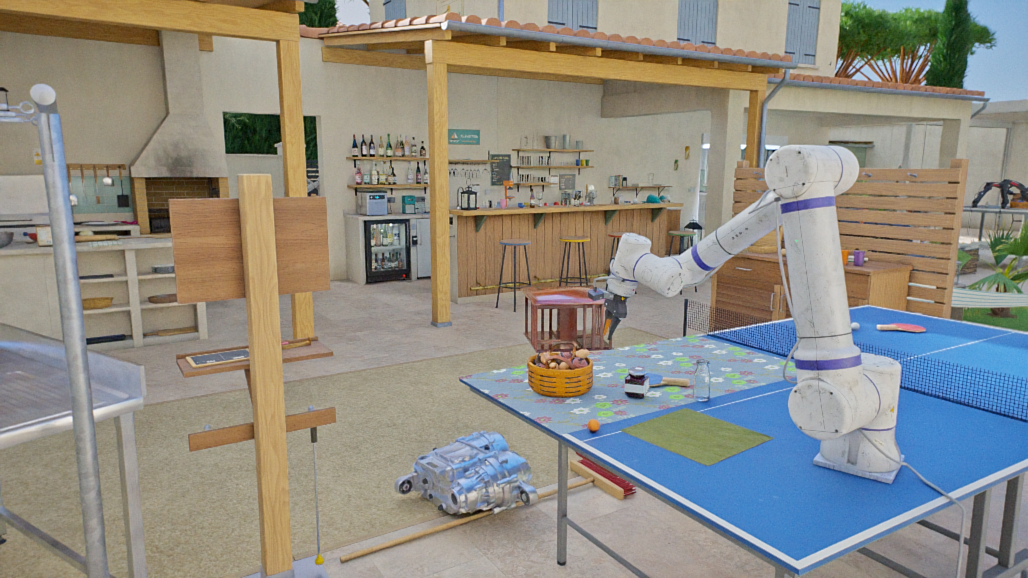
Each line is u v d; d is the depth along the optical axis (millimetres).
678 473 1887
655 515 3188
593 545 2936
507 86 10545
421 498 3338
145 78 8036
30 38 7448
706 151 17331
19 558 2870
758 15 13178
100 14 4668
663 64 7839
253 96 8665
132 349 6001
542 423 2240
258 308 2321
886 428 1874
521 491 3072
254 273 2297
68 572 2767
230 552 2889
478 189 10537
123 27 7807
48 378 2448
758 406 2412
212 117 8457
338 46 9122
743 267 5747
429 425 4263
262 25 5193
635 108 10844
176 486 3474
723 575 2734
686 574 2738
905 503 1738
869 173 5300
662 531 3051
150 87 8074
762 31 13301
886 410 1862
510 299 8234
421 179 10021
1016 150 16501
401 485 3293
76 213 7872
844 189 1876
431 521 3126
